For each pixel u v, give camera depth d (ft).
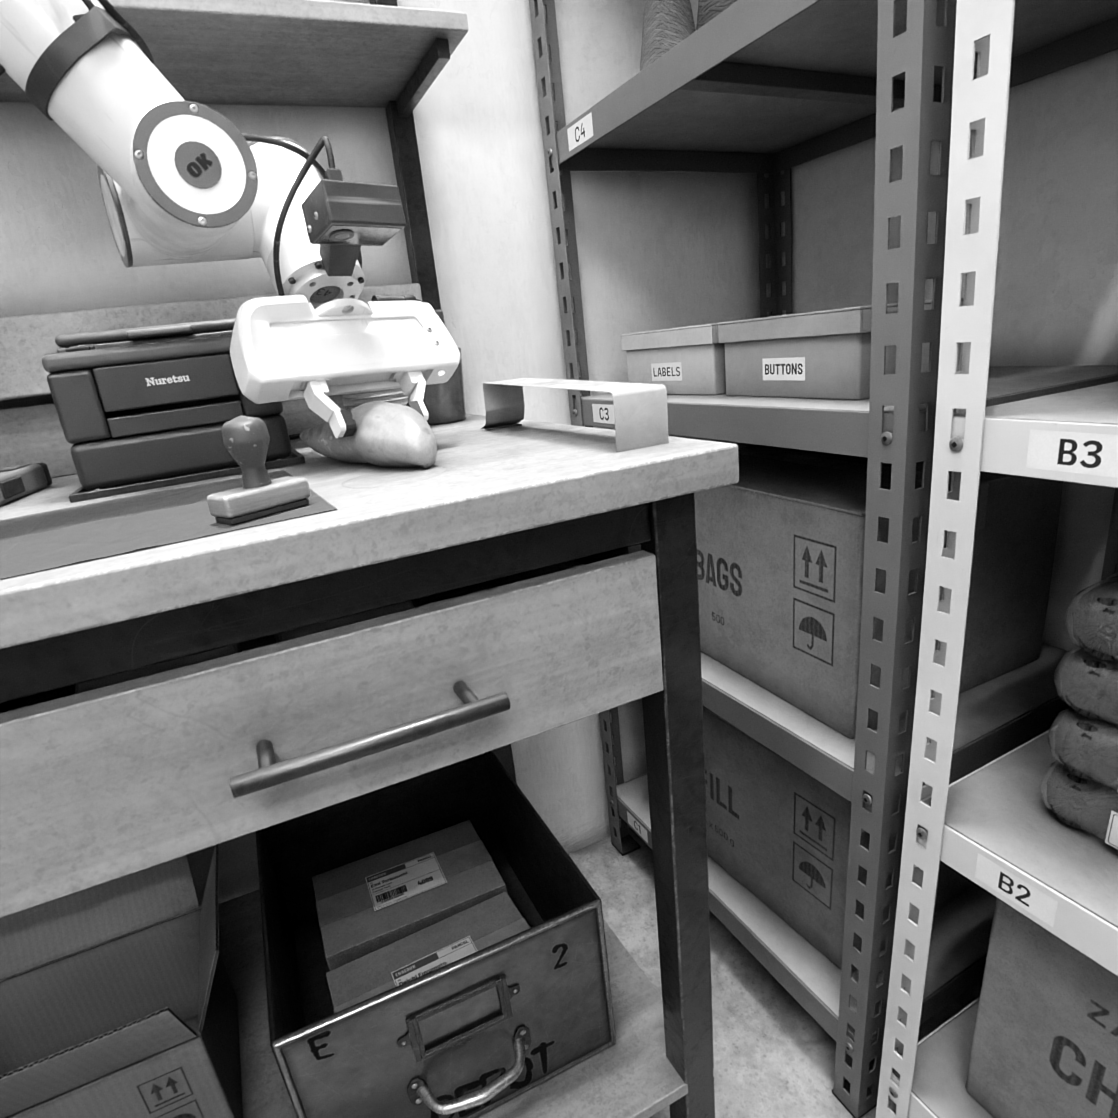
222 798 1.352
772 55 2.397
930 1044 2.628
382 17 2.223
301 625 1.412
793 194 3.797
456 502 1.374
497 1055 2.317
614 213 3.584
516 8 3.120
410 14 2.256
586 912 2.321
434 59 2.424
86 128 1.420
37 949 2.517
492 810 3.572
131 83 1.406
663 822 2.062
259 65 2.412
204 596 1.209
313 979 2.966
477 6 3.046
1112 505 2.726
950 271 1.648
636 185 3.598
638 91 2.549
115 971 2.638
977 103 1.495
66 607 1.118
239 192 1.547
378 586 1.464
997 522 2.575
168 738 1.278
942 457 1.789
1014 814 2.073
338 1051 2.035
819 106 3.029
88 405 1.941
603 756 4.369
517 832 3.205
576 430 2.245
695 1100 2.440
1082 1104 2.017
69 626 1.126
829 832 2.845
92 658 1.254
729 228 3.910
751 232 3.981
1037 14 2.233
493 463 1.757
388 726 1.472
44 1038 2.581
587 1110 2.339
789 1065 3.056
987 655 2.770
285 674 1.347
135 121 1.425
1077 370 2.506
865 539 2.087
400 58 2.500
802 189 3.733
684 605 1.826
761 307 4.045
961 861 2.037
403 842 3.394
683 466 1.594
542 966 2.301
